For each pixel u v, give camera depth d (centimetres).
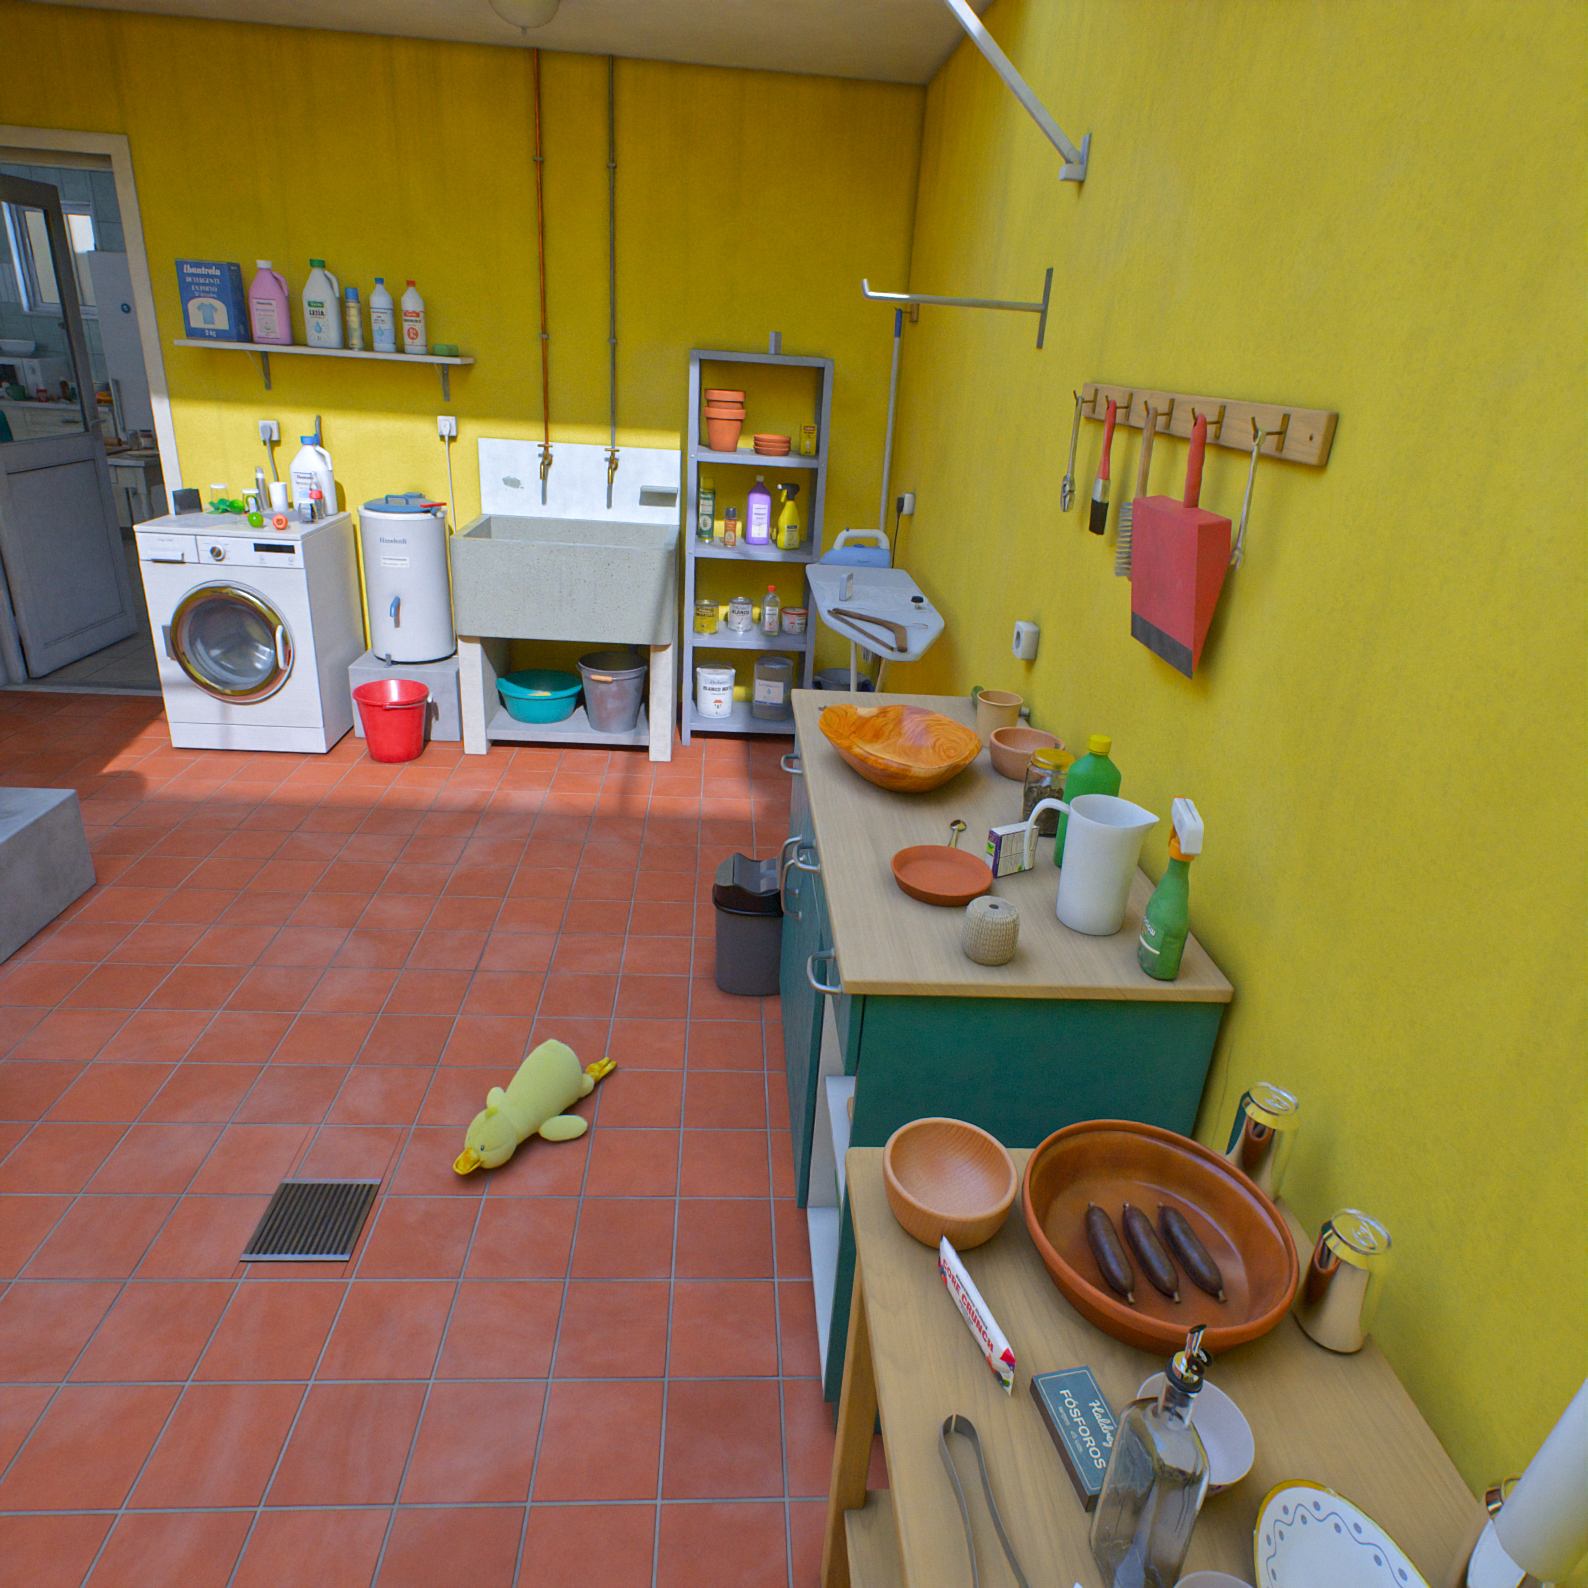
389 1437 162.5
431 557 410.8
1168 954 135.0
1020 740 207.5
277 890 312.7
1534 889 89.1
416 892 316.8
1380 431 112.1
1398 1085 105.7
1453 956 98.5
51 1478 153.8
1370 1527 83.0
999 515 265.7
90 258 669.5
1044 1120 144.8
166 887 310.2
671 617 400.7
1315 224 125.9
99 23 366.0
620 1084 242.0
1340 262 120.5
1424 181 106.3
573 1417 167.4
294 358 410.3
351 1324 180.2
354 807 368.4
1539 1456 41.2
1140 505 158.0
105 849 329.0
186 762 395.0
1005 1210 106.3
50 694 452.3
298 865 327.5
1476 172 98.8
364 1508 152.9
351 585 429.5
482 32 359.2
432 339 410.5
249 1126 222.1
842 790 188.6
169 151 381.7
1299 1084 123.3
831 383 392.8
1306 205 128.0
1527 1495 41.3
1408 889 105.2
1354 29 119.2
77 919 291.2
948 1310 101.8
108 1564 143.9
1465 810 97.6
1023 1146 146.3
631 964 288.2
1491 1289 92.4
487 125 384.1
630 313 410.9
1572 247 87.2
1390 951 107.7
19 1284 183.4
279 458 424.2
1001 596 261.3
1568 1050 85.0
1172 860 133.7
